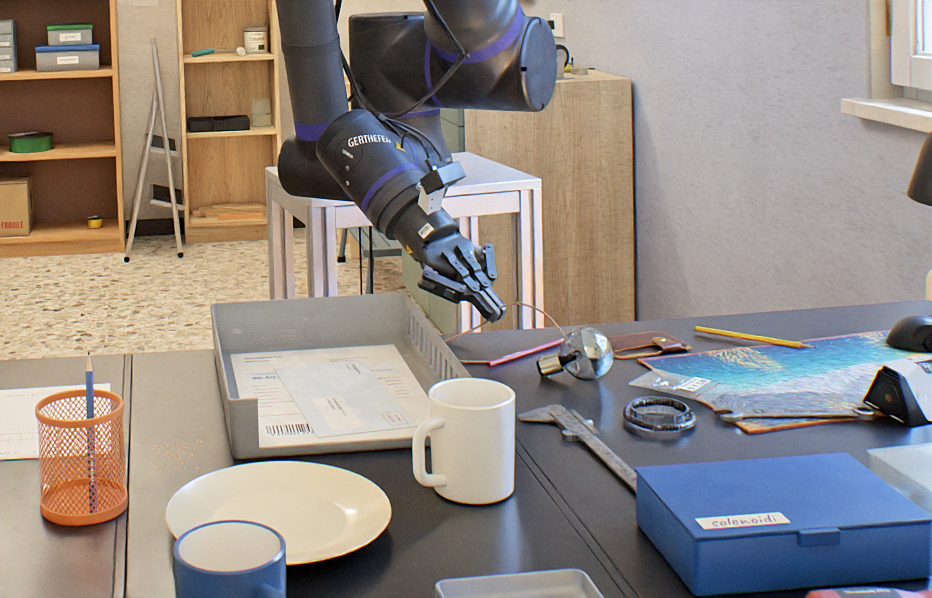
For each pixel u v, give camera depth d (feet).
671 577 3.105
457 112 11.419
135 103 18.327
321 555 3.214
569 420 4.147
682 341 4.932
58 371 4.904
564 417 4.163
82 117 18.212
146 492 3.749
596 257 11.559
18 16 18.089
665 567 3.158
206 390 4.634
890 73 7.733
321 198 6.082
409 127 5.744
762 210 9.151
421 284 5.075
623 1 11.757
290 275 7.346
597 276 11.567
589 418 4.203
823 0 8.212
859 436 3.929
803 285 8.581
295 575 3.205
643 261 11.467
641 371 4.645
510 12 6.263
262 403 4.437
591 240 11.550
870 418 4.029
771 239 9.025
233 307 5.071
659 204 11.061
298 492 3.662
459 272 5.081
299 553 3.273
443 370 4.430
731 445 3.914
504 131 11.448
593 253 11.556
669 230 10.858
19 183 17.250
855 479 3.259
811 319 5.176
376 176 5.330
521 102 6.423
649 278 11.335
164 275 16.020
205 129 17.707
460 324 7.612
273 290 7.344
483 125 11.430
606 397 4.393
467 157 7.512
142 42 18.304
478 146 11.433
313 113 5.921
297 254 16.903
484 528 3.427
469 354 4.935
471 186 6.638
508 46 6.302
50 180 18.207
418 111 6.826
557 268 11.533
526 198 6.713
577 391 4.467
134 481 3.832
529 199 6.742
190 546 2.839
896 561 3.011
